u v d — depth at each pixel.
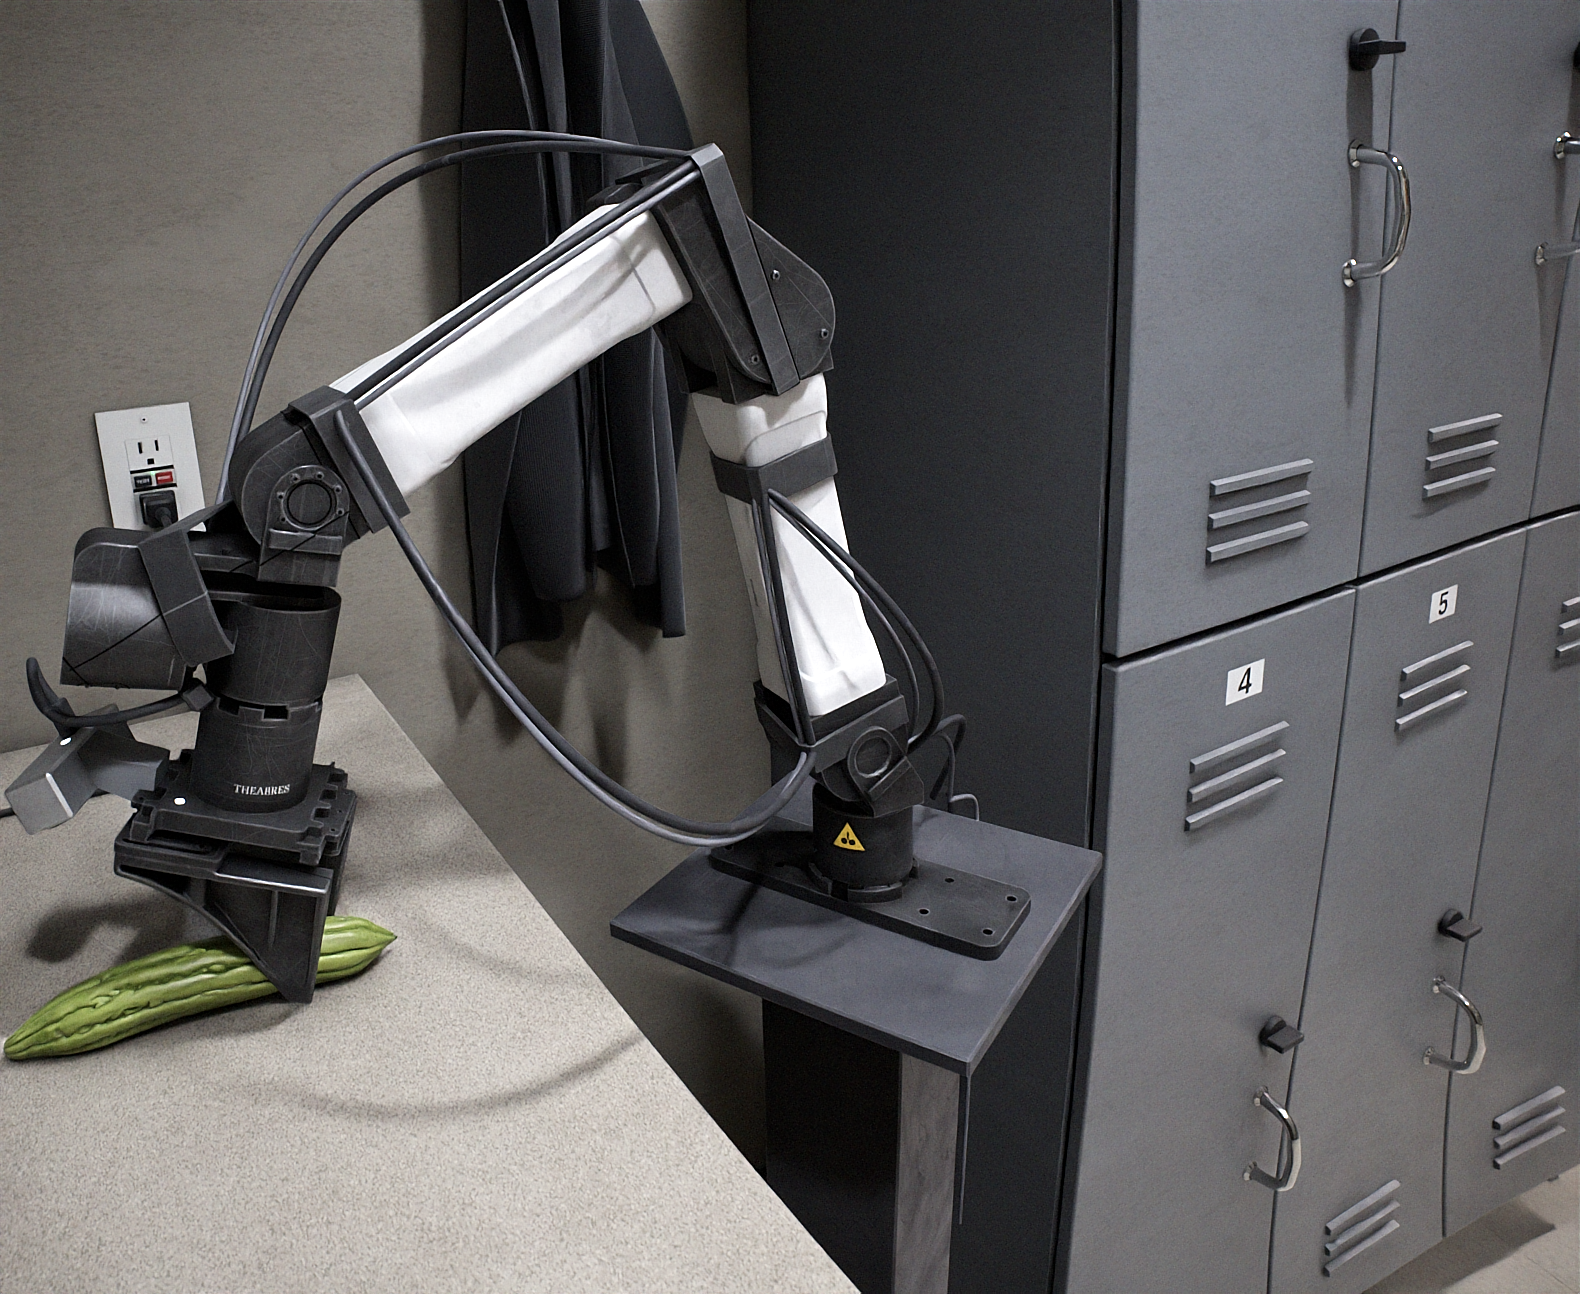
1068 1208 0.949
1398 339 0.905
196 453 0.939
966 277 0.884
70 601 0.500
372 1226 0.447
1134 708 0.836
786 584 0.648
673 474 1.043
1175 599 0.832
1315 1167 1.132
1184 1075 0.976
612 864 1.207
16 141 0.836
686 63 1.065
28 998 0.599
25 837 0.772
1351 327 0.871
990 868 0.758
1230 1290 1.100
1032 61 0.791
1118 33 0.729
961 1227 1.090
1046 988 0.935
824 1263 0.418
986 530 0.911
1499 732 1.127
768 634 0.677
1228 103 0.760
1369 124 0.837
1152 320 0.765
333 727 0.919
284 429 0.532
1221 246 0.783
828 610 0.662
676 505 1.050
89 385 0.893
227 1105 0.518
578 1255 0.429
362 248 0.966
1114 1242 0.985
